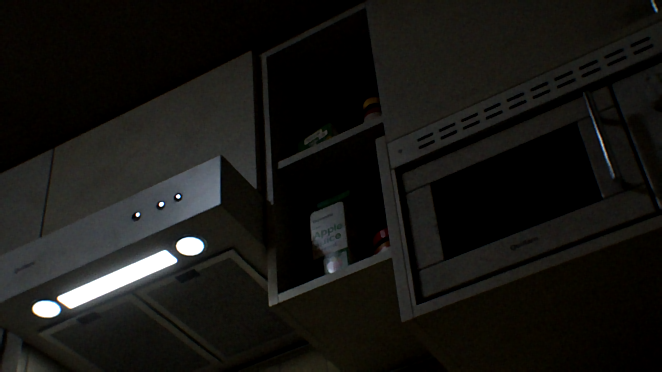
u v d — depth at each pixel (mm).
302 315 1643
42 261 1772
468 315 1342
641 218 1267
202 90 2026
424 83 1704
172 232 1660
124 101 2662
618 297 1333
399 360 1763
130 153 2027
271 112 1919
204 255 1710
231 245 1696
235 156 1851
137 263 1713
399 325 1684
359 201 1902
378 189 1881
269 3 2461
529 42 1633
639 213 1270
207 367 1954
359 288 1600
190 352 1911
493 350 1409
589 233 1289
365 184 1868
